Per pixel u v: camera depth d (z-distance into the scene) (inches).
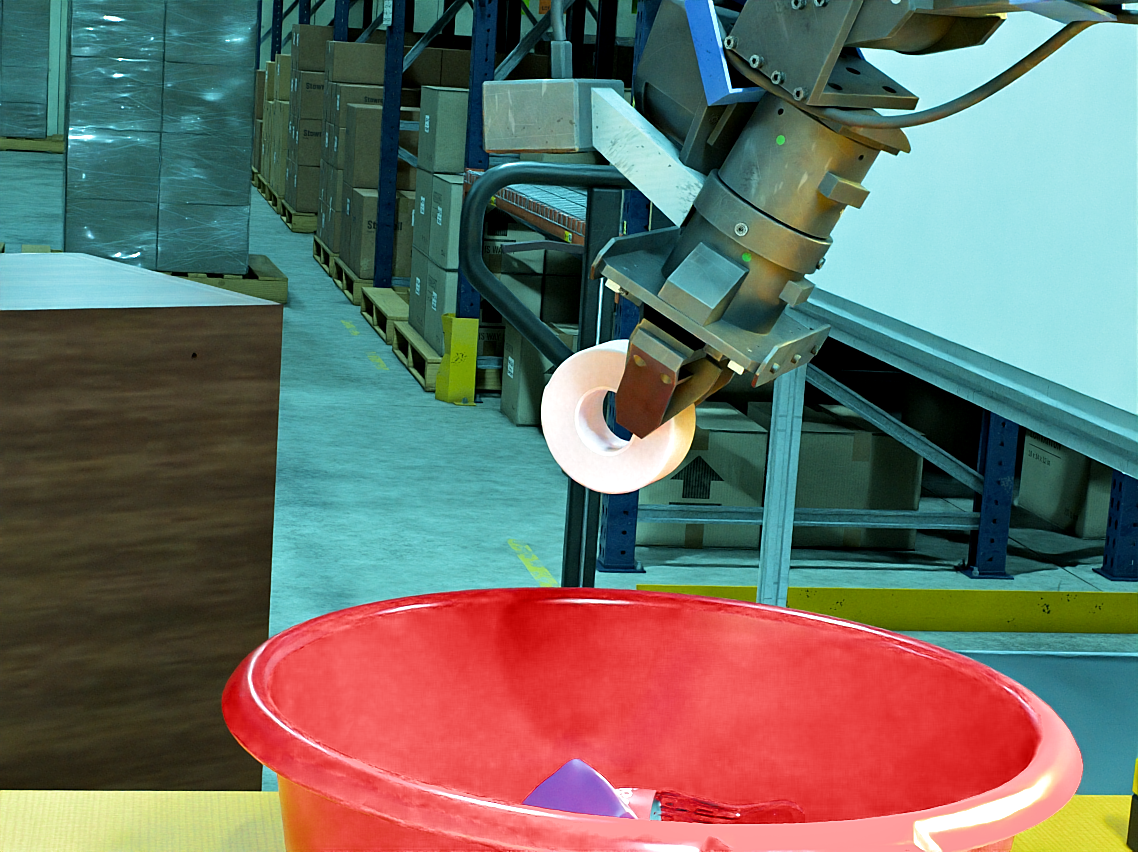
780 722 46.87
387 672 45.19
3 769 84.80
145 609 87.41
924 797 44.24
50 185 652.68
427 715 45.98
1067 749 38.84
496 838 33.51
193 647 89.07
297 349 352.96
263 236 539.02
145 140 400.03
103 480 85.30
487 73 305.47
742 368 37.39
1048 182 107.35
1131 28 98.90
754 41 37.19
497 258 319.40
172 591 88.02
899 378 326.87
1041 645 199.88
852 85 37.30
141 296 88.32
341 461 263.41
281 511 233.97
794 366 39.78
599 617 47.53
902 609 201.25
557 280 321.88
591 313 112.65
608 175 111.61
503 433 289.68
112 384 84.83
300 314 396.48
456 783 46.47
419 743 45.85
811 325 146.18
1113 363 99.56
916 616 201.65
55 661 85.37
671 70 39.18
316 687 43.12
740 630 47.26
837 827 33.89
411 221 414.77
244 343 88.10
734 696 47.28
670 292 37.38
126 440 85.61
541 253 320.58
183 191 403.19
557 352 112.78
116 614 86.65
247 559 89.92
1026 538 245.90
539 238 320.13
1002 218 112.90
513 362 298.39
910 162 126.64
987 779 42.24
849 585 217.97
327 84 483.00
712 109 38.63
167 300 87.61
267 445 89.57
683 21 38.87
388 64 400.72
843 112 36.65
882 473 232.97
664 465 39.75
